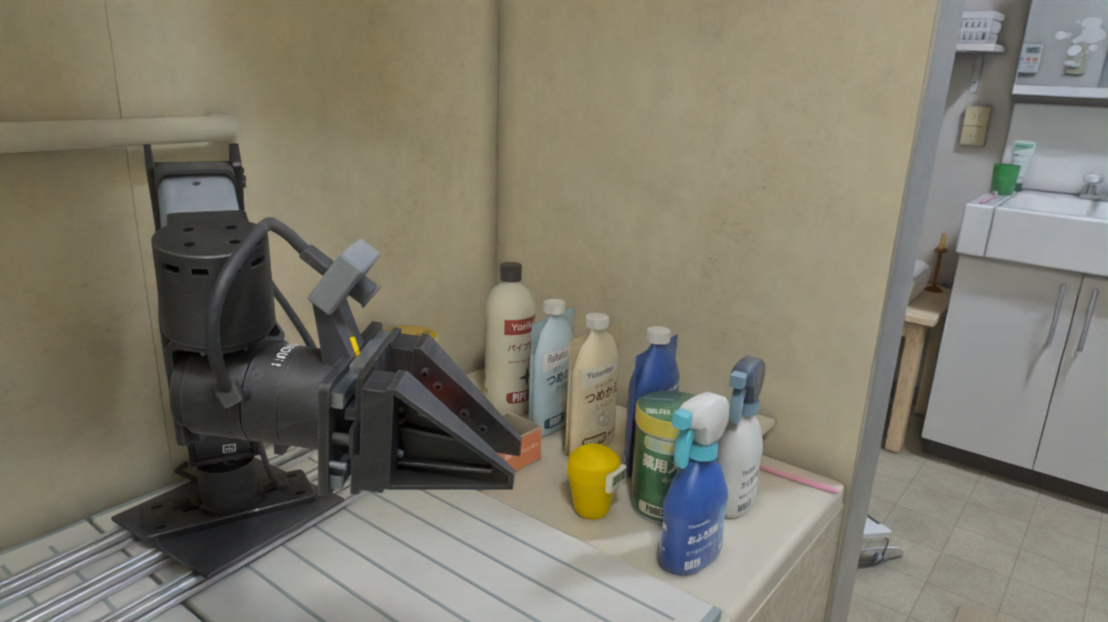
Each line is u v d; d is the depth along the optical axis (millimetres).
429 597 827
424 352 474
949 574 1813
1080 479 2096
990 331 2149
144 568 843
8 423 865
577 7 1225
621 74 1204
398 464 454
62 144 788
